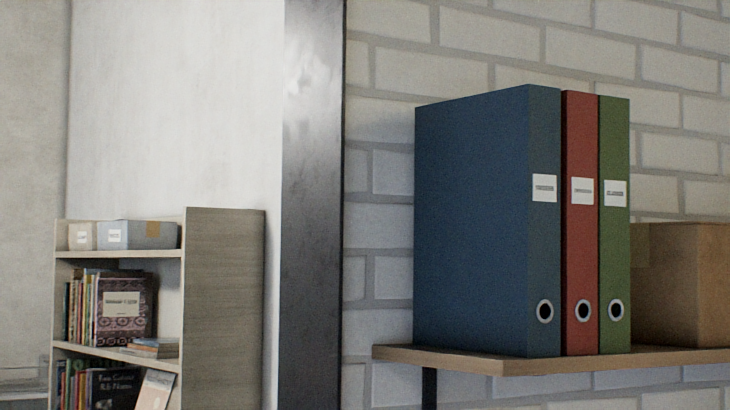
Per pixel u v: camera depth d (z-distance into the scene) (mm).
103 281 3454
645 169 1597
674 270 1329
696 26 1678
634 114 1583
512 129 1156
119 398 3416
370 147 1302
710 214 1680
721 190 1698
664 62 1629
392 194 1318
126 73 3955
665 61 1631
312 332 1291
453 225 1237
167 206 3585
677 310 1322
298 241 1329
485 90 1414
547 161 1149
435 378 1330
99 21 4224
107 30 4144
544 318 1167
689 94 1666
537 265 1133
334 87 1275
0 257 4303
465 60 1396
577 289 1167
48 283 4412
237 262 2950
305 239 1315
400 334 1312
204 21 3410
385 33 1321
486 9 1424
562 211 1169
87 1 4353
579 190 1175
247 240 2972
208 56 3373
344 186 1274
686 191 1647
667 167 1622
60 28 4490
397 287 1315
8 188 4334
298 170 1337
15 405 4302
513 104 1157
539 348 1130
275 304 2939
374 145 1305
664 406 1594
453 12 1388
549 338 1139
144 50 3819
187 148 3473
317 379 1276
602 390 1521
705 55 1693
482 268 1189
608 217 1202
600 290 1189
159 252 2998
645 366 1212
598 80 1546
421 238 1290
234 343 2934
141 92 3825
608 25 1562
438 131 1270
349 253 1276
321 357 1271
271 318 2955
